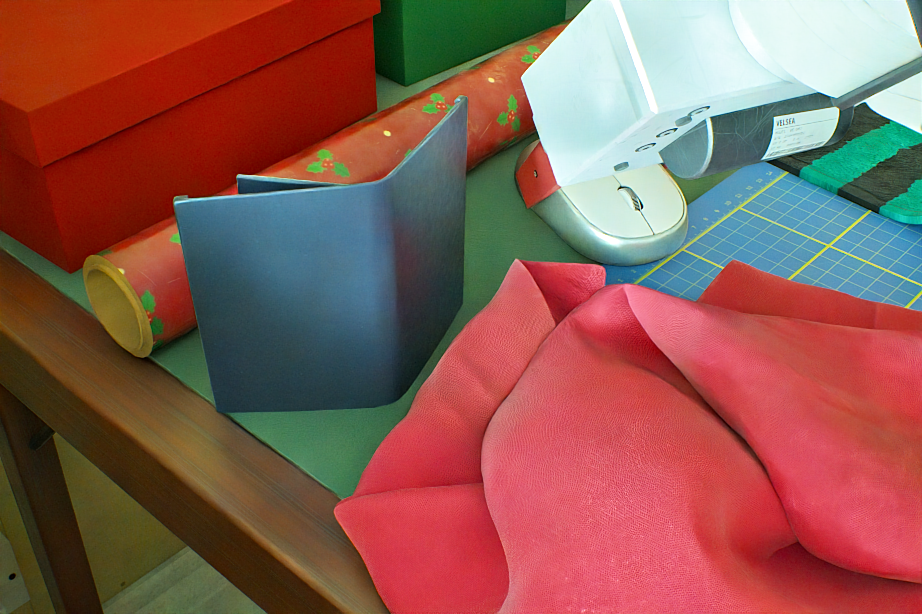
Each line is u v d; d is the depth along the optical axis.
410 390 0.478
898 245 0.556
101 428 0.475
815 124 0.443
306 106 0.624
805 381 0.424
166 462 0.445
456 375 0.458
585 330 0.473
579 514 0.362
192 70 0.549
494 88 0.601
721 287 0.510
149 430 0.459
